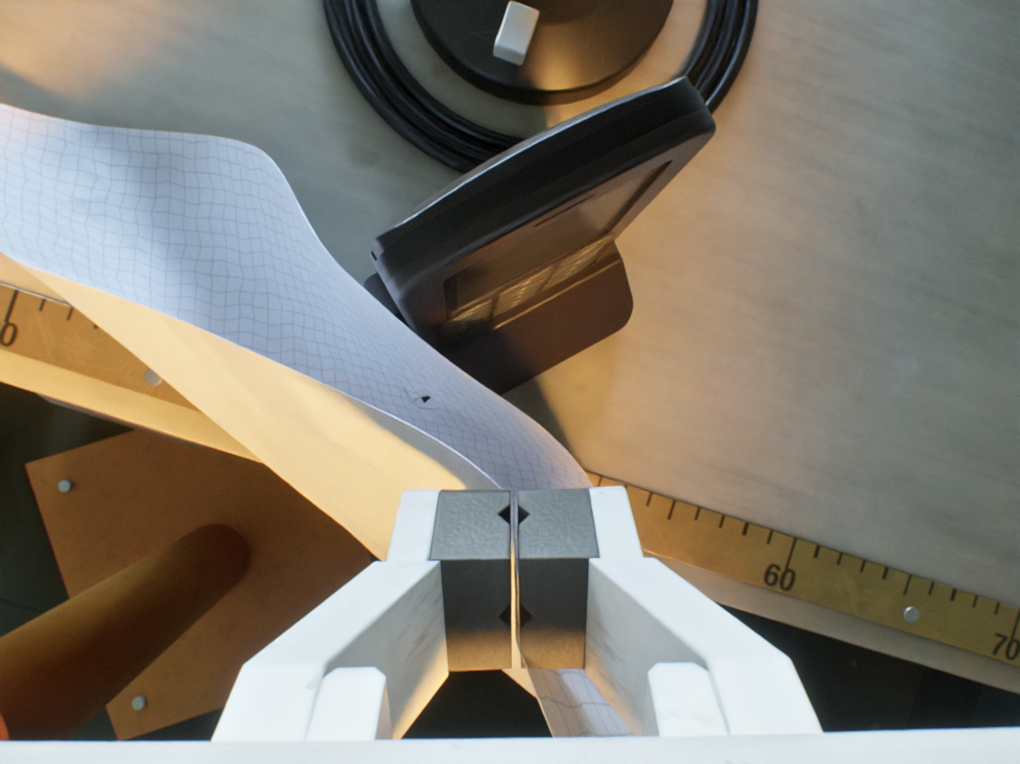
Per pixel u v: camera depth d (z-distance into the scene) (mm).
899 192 286
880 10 285
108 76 259
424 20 258
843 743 52
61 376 258
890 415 285
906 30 286
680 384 278
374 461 148
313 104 266
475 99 271
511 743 53
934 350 287
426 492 97
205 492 1121
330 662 69
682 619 74
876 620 283
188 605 857
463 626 89
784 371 282
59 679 581
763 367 281
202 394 188
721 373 279
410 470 137
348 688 66
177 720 1117
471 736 1170
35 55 257
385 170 268
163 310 242
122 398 260
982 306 289
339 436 148
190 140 246
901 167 286
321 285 235
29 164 233
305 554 1134
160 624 774
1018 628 289
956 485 288
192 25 262
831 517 283
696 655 70
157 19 261
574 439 274
